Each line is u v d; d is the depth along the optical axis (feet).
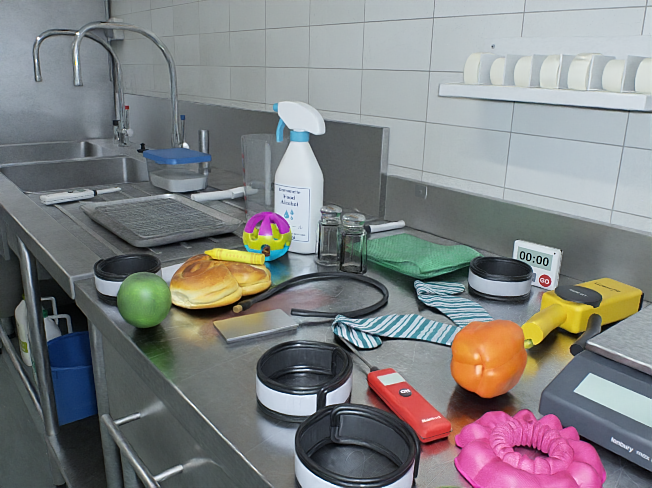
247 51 5.276
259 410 1.763
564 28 2.887
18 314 7.325
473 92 2.923
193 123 6.242
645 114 2.649
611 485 1.469
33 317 4.711
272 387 1.697
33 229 3.598
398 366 2.053
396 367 2.046
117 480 3.379
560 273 3.062
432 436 1.620
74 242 3.360
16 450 5.818
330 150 4.440
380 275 2.967
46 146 7.493
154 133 7.156
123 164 6.551
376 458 1.558
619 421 1.570
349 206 4.371
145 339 2.196
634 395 1.633
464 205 3.500
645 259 2.692
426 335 2.284
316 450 1.575
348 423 1.588
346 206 4.399
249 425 1.686
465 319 2.440
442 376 1.993
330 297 2.661
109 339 2.410
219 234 3.610
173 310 2.466
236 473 1.592
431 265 2.892
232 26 5.412
